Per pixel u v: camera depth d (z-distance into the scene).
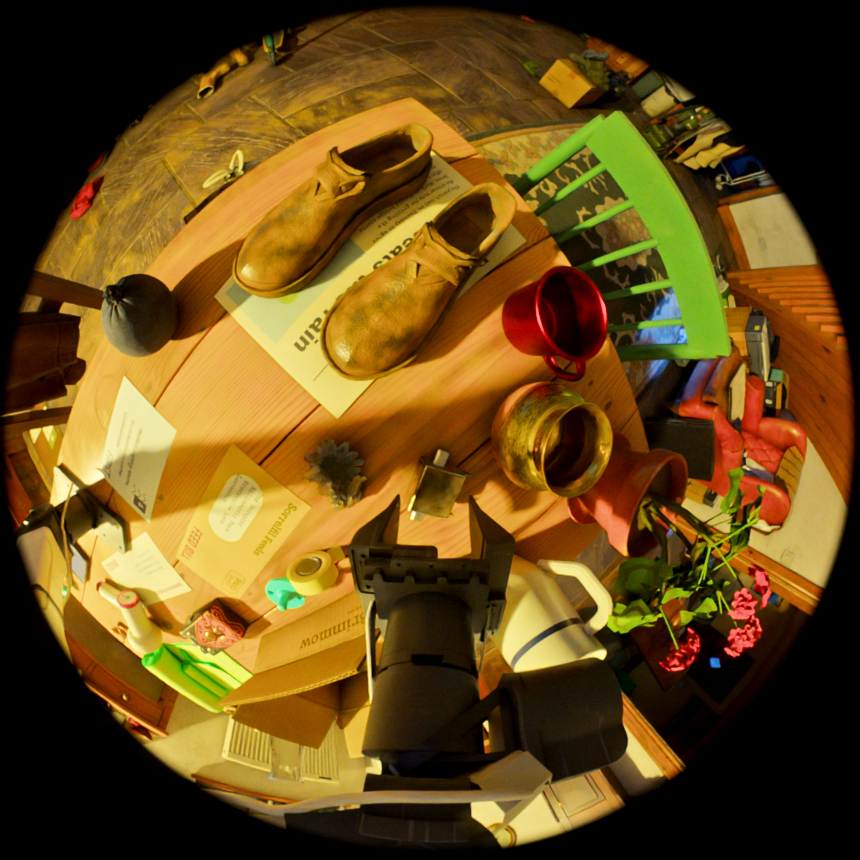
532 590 0.252
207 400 0.225
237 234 0.193
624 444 0.341
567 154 0.225
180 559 0.245
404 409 0.274
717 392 0.916
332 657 0.197
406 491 0.291
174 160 0.484
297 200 0.156
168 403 0.212
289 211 0.161
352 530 0.289
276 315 0.221
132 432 0.201
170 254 0.173
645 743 0.429
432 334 0.238
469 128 0.792
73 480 0.169
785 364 0.836
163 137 0.385
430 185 0.217
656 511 0.250
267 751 0.663
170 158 0.468
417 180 0.191
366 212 0.197
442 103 0.719
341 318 0.202
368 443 0.273
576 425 0.286
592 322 0.232
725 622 2.024
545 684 0.082
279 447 0.254
